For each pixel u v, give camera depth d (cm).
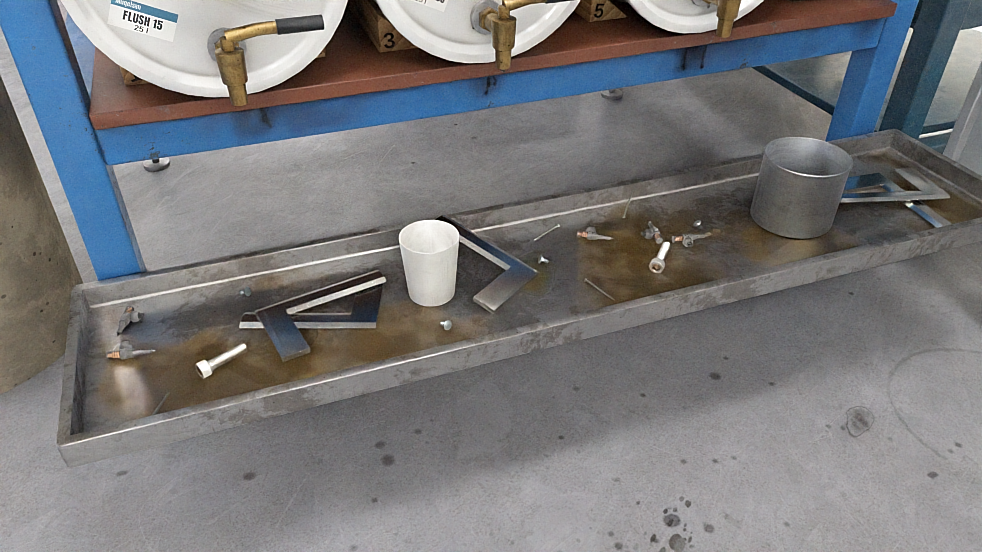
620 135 187.4
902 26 117.6
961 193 116.4
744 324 131.1
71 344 85.1
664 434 111.5
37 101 82.1
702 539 97.7
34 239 116.1
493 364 123.1
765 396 117.6
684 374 121.4
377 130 189.4
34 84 81.1
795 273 97.4
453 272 93.3
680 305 93.3
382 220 156.9
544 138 186.2
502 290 95.9
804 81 165.6
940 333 129.4
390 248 104.8
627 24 106.8
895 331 129.7
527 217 110.2
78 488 104.0
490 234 107.6
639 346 126.6
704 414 114.6
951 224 104.5
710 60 109.2
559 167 174.7
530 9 94.4
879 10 112.8
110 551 96.5
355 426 112.6
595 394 117.8
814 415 114.6
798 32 111.7
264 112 91.2
